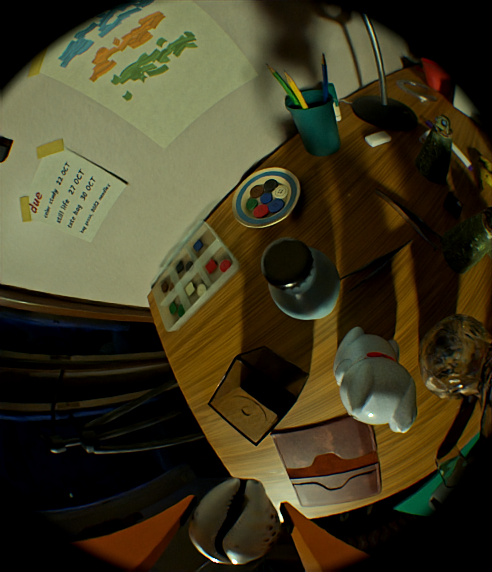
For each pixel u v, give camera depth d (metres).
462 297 0.087
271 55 0.111
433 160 0.085
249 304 0.257
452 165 0.077
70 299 0.303
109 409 0.864
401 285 0.146
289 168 0.255
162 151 0.209
